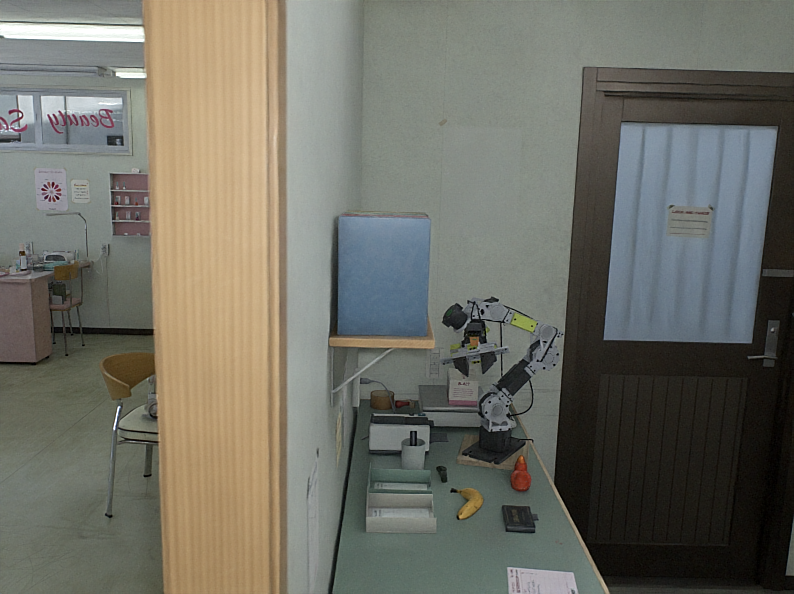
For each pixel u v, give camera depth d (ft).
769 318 9.172
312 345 3.594
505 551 5.497
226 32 2.059
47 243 22.538
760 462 9.535
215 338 2.226
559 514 6.120
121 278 22.756
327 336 4.461
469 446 7.439
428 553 5.439
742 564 9.809
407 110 8.496
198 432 2.283
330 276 4.572
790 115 8.705
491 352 6.631
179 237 2.167
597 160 8.609
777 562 9.562
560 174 8.644
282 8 2.167
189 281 2.193
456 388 8.012
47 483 12.269
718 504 9.693
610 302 9.179
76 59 18.599
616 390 9.387
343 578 5.076
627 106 8.676
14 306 18.990
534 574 5.188
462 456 7.172
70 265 20.188
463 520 5.969
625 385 9.375
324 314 4.216
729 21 8.329
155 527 10.881
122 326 23.045
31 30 13.937
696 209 8.964
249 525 2.343
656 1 8.285
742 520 9.688
